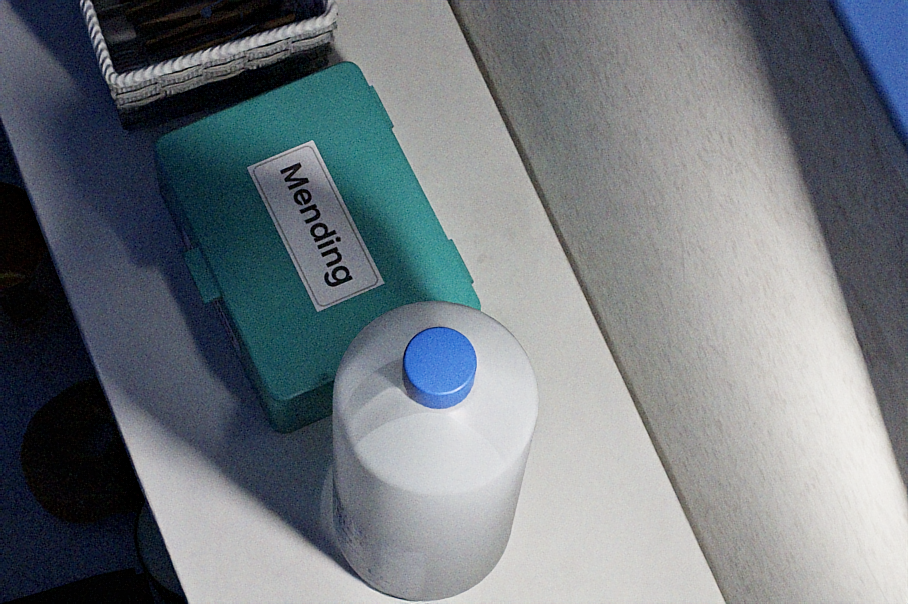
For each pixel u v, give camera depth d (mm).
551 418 1274
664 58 1034
